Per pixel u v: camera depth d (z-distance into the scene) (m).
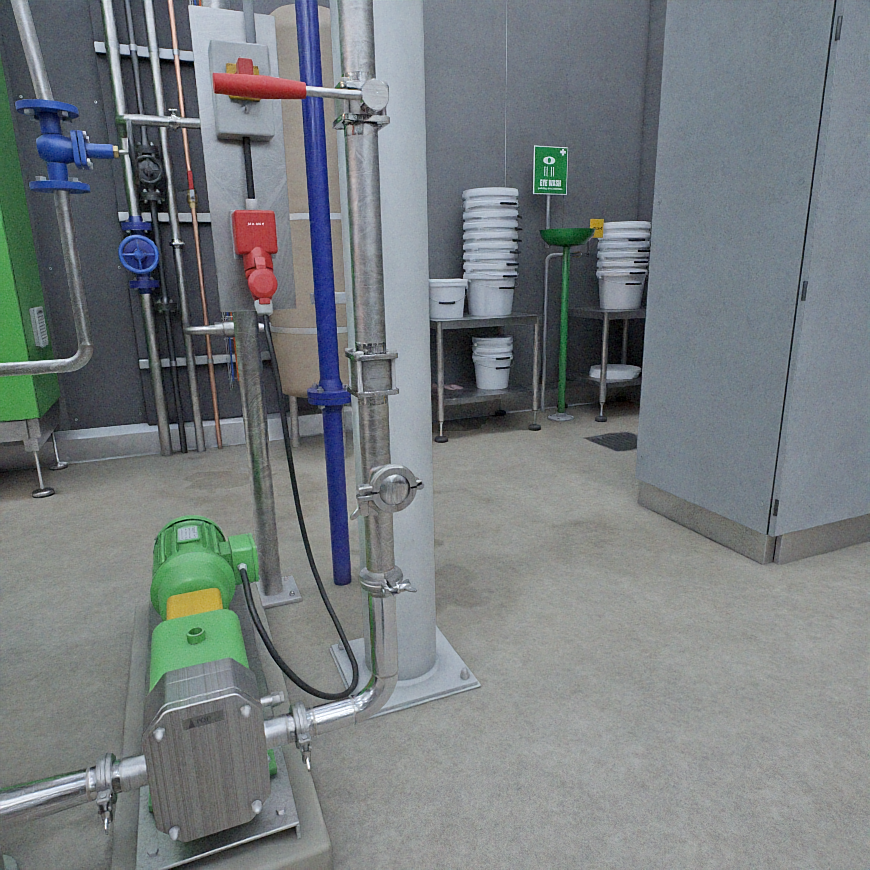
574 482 2.615
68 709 1.307
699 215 1.927
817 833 0.992
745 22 1.705
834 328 1.710
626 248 3.548
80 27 2.675
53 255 2.827
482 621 1.603
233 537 1.399
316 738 1.213
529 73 3.480
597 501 2.400
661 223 2.077
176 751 0.817
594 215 3.845
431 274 3.533
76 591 1.792
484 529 2.164
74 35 2.673
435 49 3.258
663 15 3.578
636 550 1.984
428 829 1.012
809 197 1.597
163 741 0.807
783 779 1.097
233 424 3.259
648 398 2.233
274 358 1.444
